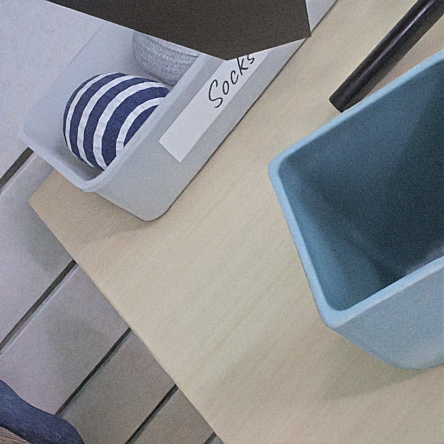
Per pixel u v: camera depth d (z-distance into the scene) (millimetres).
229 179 443
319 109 430
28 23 518
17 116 542
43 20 523
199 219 439
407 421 300
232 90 446
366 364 324
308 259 256
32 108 507
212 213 435
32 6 514
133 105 439
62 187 546
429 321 249
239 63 440
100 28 513
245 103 458
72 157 527
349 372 327
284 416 334
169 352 396
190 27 72
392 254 329
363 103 282
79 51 512
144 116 438
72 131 471
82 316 651
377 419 308
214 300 397
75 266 630
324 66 448
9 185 562
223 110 449
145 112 438
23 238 587
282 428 331
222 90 441
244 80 449
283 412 335
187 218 446
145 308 425
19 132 499
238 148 454
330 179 304
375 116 286
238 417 348
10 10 507
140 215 450
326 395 327
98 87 467
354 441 308
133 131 437
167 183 446
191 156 449
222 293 396
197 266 419
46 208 543
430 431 292
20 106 540
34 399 661
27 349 634
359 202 315
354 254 317
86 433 713
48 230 596
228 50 79
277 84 465
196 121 439
